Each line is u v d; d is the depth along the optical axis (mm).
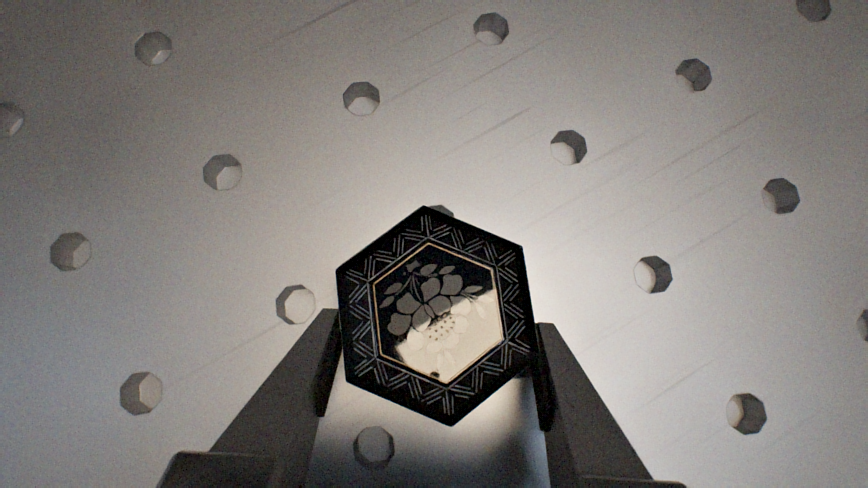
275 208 182
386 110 189
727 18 200
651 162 189
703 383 176
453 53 194
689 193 187
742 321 180
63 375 170
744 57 197
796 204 189
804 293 182
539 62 194
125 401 172
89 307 174
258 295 176
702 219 186
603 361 176
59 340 172
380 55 193
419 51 194
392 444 181
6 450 166
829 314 181
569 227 184
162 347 173
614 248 183
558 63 195
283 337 174
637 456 120
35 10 192
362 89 197
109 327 173
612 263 182
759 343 179
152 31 192
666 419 174
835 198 189
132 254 177
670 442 172
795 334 180
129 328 173
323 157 185
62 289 175
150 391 181
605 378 175
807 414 175
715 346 178
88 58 189
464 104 191
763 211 187
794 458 173
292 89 190
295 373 137
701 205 187
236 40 192
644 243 184
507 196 185
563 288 180
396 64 193
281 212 182
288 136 186
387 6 196
